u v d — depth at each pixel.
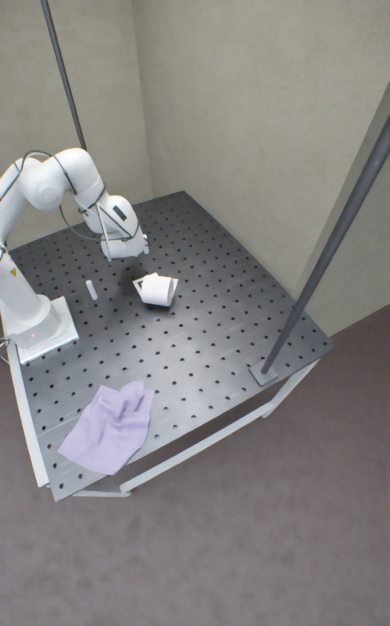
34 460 0.577
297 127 0.525
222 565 1.059
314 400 1.404
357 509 1.149
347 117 0.422
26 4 0.660
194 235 0.939
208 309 0.770
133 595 1.004
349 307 1.285
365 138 0.420
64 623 0.945
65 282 0.828
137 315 0.773
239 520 1.143
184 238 0.928
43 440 0.596
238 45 0.531
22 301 0.585
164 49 0.767
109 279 0.829
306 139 0.522
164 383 0.663
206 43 0.607
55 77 0.873
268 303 0.783
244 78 0.571
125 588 1.016
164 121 1.012
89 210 0.538
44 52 0.792
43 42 0.766
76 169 0.454
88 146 1.153
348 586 1.004
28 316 0.628
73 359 0.695
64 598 0.989
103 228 0.552
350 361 1.516
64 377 0.671
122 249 0.665
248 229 0.881
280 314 0.764
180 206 1.024
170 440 0.599
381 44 0.314
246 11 0.463
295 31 0.409
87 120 1.058
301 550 1.079
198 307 0.773
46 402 0.639
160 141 1.130
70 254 0.892
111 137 1.168
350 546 1.078
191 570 1.051
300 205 0.634
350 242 0.730
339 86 0.403
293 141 0.553
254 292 0.802
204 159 0.904
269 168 0.662
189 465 1.256
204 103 0.747
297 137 0.538
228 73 0.604
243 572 1.045
